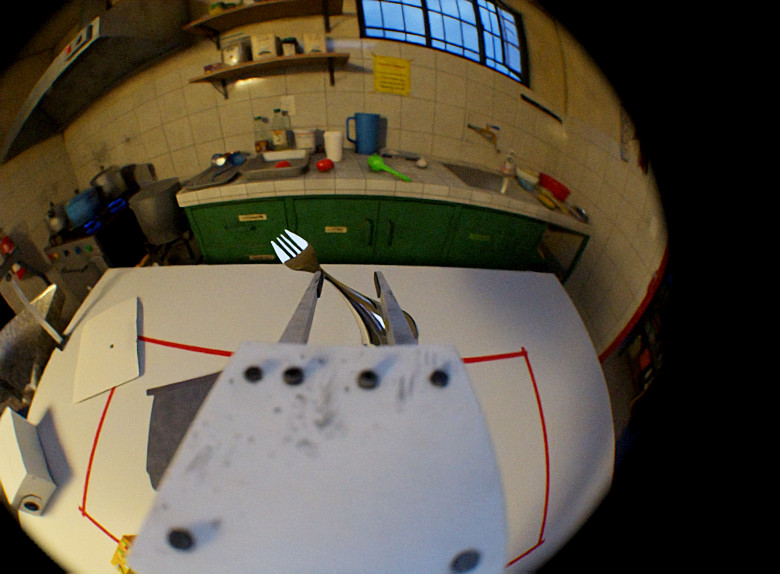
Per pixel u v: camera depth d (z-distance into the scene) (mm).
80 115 857
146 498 224
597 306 562
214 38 679
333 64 797
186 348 470
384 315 143
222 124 1082
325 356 71
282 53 773
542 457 178
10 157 441
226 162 1069
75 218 861
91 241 910
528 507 113
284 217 922
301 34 683
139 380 409
